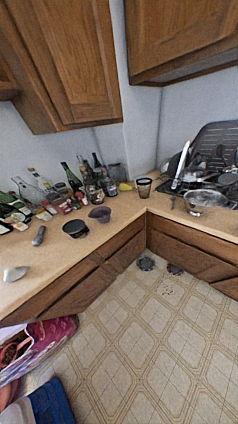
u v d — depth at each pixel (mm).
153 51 432
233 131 648
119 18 424
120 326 866
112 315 921
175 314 883
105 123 569
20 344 597
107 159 944
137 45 446
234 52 424
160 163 1070
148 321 870
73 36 352
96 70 429
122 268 987
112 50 430
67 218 669
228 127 652
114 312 934
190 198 591
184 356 726
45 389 610
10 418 457
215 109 637
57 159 762
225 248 526
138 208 666
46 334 602
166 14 367
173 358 725
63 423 552
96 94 467
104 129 752
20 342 618
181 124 774
